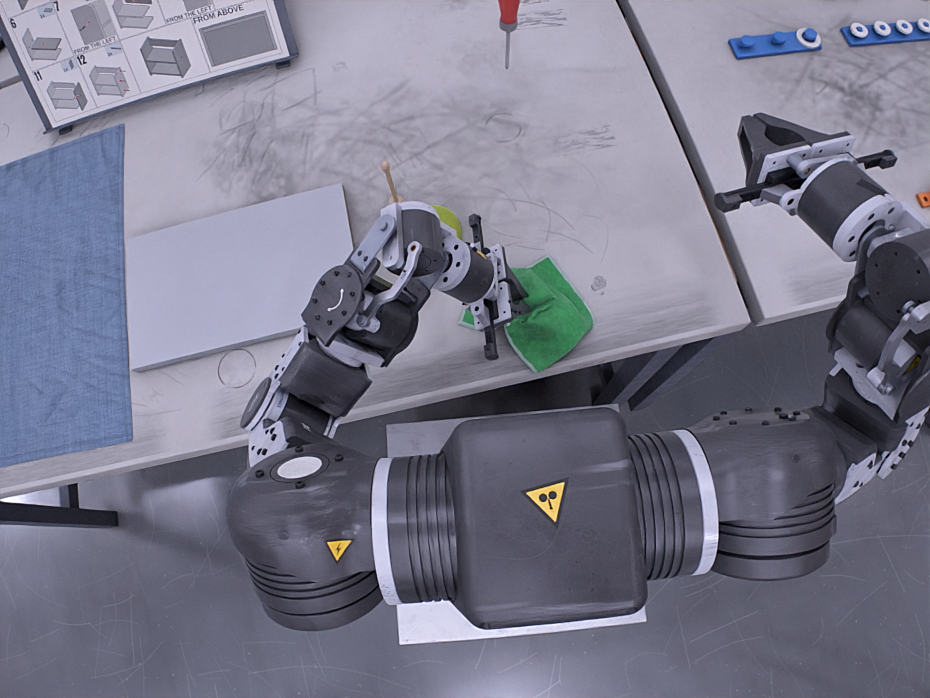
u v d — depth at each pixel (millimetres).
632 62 863
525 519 321
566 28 886
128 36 806
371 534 346
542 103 846
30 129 885
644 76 855
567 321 722
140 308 765
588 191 803
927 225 364
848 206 373
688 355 1086
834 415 455
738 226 781
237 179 832
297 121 855
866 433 468
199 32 825
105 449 730
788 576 344
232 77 886
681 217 788
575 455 329
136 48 820
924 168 800
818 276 758
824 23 881
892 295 361
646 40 879
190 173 839
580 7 898
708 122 829
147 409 743
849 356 456
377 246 520
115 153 857
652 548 344
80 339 773
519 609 308
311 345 542
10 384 759
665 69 858
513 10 733
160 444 729
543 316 710
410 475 367
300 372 540
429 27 896
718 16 887
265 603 364
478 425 338
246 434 729
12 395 755
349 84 870
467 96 855
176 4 794
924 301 336
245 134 853
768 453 338
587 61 866
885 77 848
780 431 346
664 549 344
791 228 778
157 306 765
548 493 324
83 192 840
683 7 893
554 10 897
